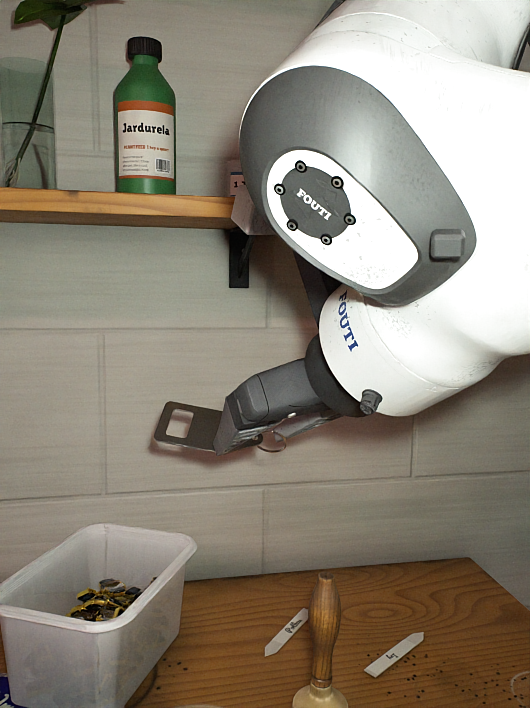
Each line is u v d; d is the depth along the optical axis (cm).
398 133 22.8
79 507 75.4
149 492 76.9
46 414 73.1
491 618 71.7
